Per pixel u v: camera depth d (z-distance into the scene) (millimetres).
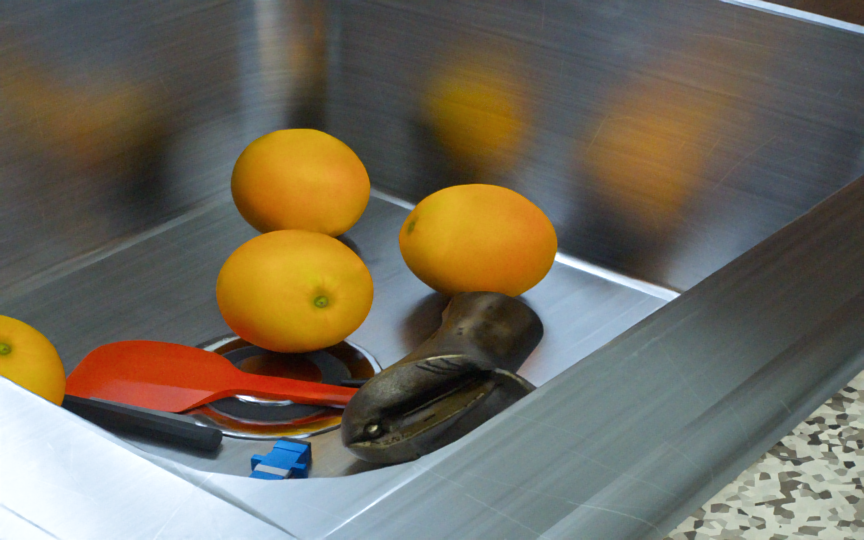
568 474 313
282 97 745
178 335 650
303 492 308
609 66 629
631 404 334
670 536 300
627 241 678
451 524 299
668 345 355
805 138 587
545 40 643
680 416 330
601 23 618
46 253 687
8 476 312
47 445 322
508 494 307
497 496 307
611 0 608
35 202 667
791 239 399
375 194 762
